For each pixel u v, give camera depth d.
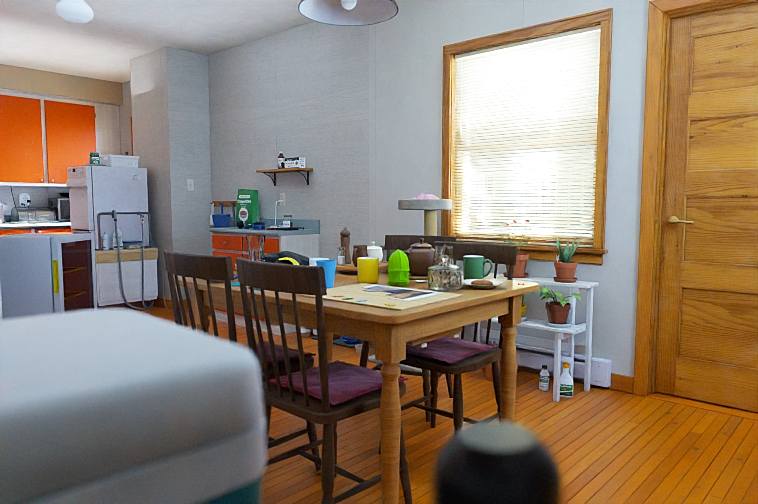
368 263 2.163
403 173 4.196
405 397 3.124
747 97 2.809
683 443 2.523
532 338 3.463
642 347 3.125
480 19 3.684
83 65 6.248
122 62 6.116
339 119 4.606
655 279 3.116
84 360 0.377
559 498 0.275
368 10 2.331
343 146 4.596
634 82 3.079
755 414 2.864
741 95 2.825
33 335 0.449
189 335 0.449
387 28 4.209
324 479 1.673
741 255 2.877
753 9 2.769
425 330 1.781
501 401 2.222
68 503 0.307
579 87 3.306
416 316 1.620
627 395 3.158
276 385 1.906
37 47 5.532
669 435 2.611
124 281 5.512
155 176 5.795
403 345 1.675
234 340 1.942
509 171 3.650
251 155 5.432
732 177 2.874
